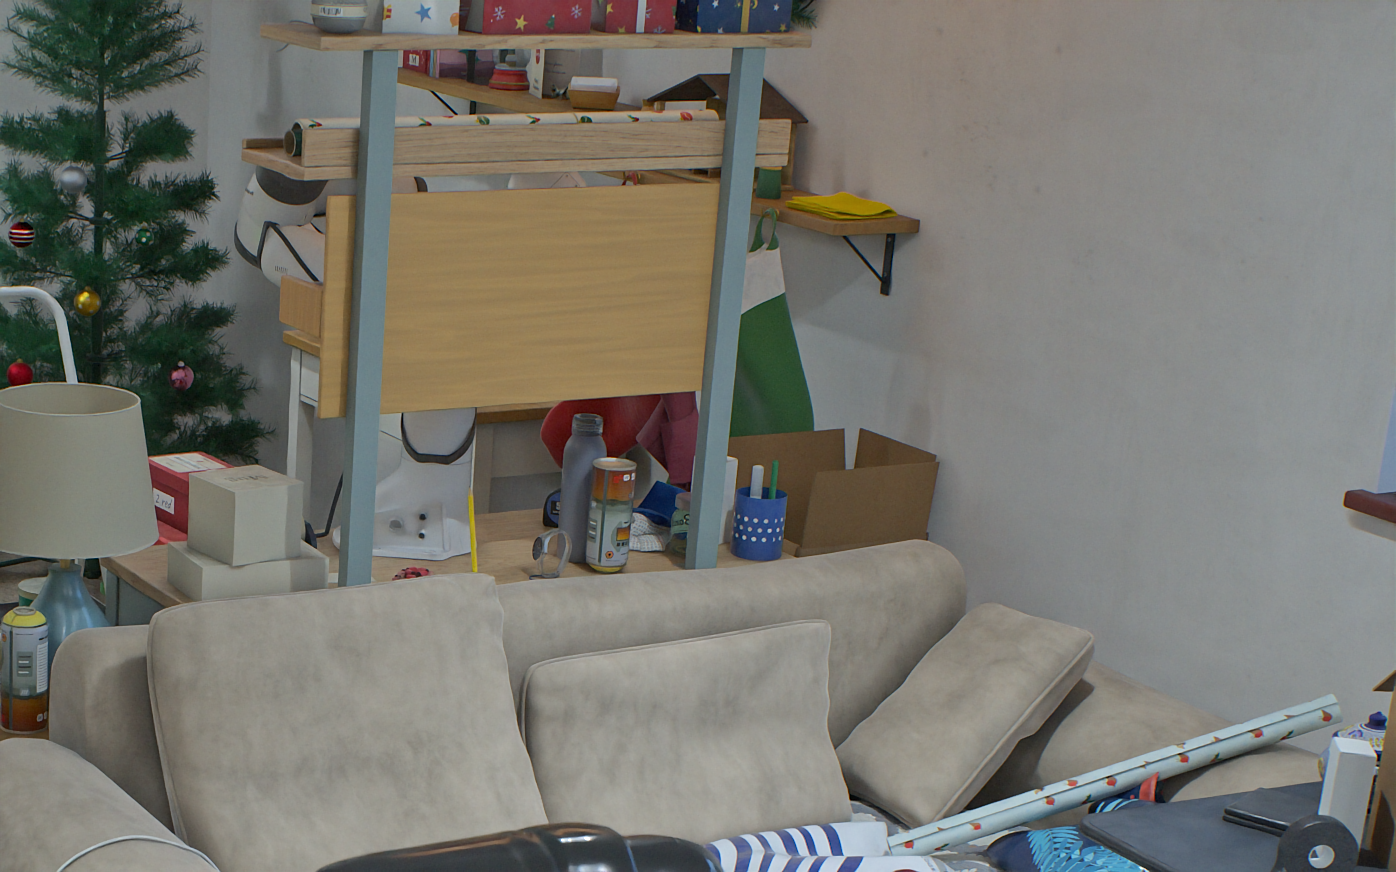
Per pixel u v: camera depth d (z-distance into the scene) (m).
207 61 6.911
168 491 5.771
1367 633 3.879
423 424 4.213
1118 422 4.264
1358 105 3.770
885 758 4.069
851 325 4.813
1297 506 3.964
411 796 3.651
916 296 4.649
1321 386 3.895
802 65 4.838
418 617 3.694
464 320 3.906
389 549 4.257
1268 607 4.038
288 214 4.196
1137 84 4.134
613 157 3.926
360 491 3.890
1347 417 3.860
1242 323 4.011
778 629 3.983
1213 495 4.107
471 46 3.730
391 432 5.555
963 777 3.995
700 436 4.146
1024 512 4.481
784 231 4.946
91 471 3.729
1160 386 4.175
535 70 5.386
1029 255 4.392
